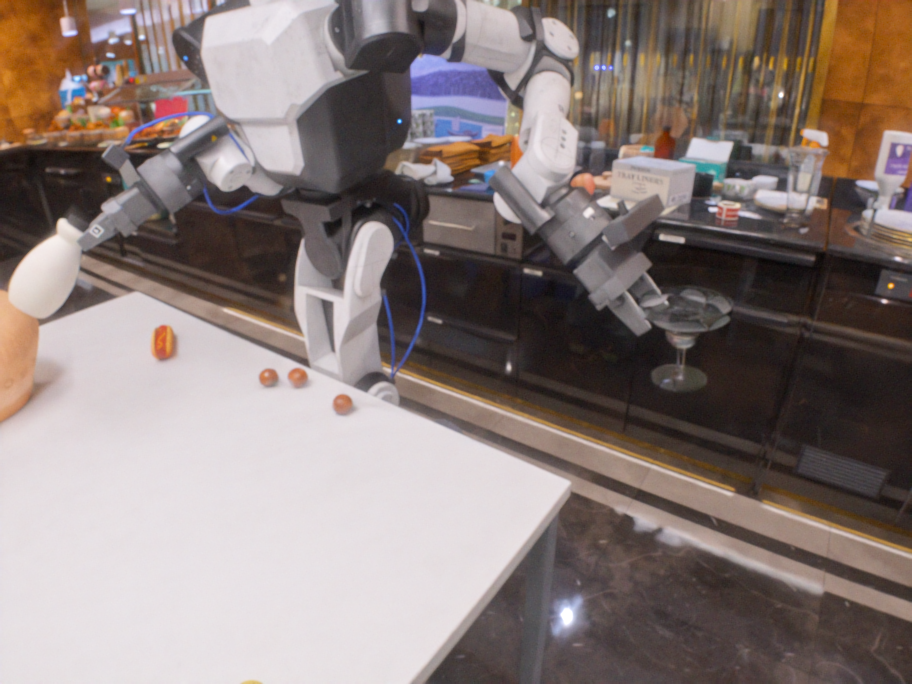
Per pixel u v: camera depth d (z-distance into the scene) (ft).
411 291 7.468
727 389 5.391
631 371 5.962
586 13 15.709
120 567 2.038
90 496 2.404
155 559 2.083
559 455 6.383
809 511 5.396
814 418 4.969
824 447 5.012
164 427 2.906
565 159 2.280
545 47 2.596
